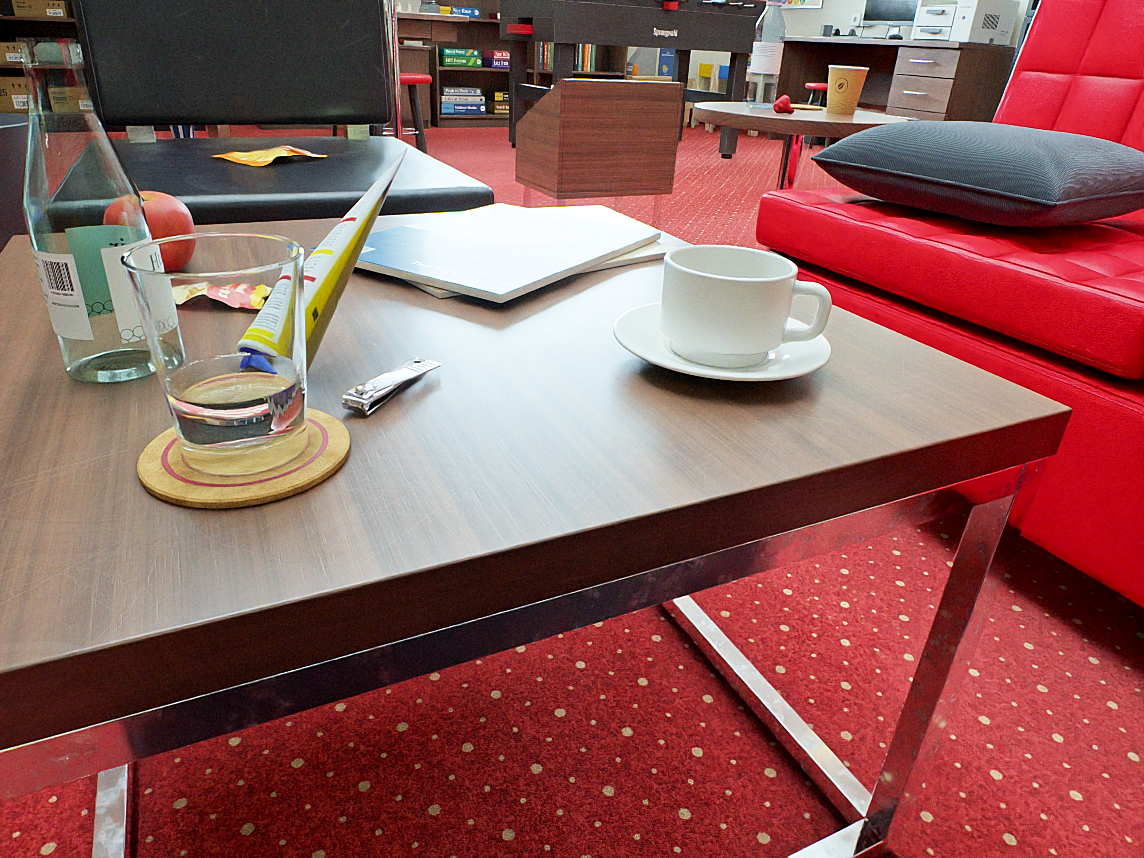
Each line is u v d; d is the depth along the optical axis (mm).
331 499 335
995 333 950
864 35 5776
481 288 578
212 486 330
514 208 853
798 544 400
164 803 671
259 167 1177
